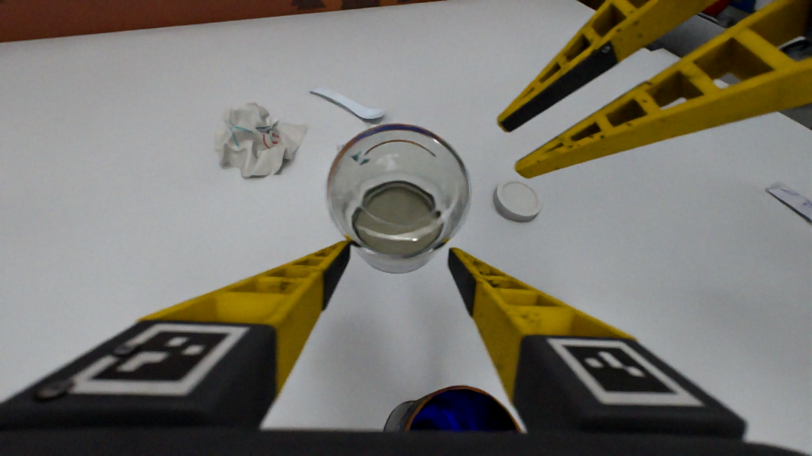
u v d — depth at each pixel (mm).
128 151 357
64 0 438
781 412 291
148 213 314
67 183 321
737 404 290
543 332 81
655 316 332
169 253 293
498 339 79
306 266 103
